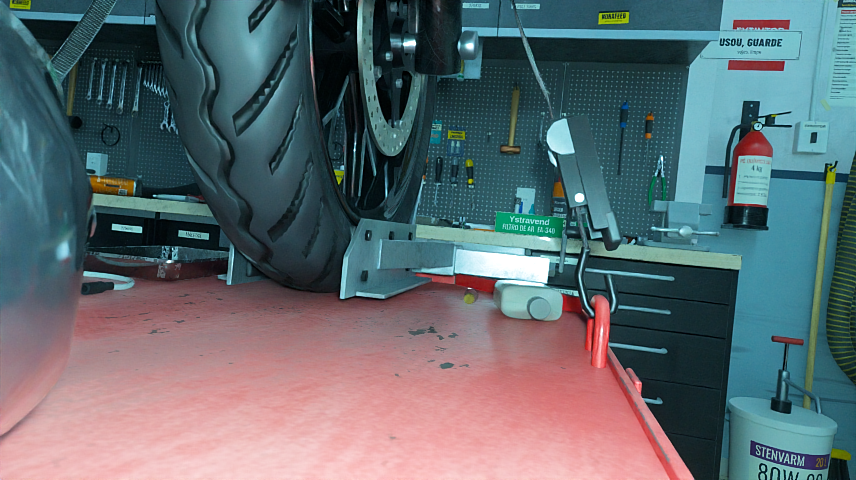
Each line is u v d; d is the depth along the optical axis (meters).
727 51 2.306
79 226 0.182
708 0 1.952
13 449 0.224
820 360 2.239
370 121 0.679
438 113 2.516
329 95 0.709
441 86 2.514
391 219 0.870
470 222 2.485
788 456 1.860
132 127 2.818
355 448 0.253
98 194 1.890
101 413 0.268
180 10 0.456
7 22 0.174
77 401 0.281
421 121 1.002
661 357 1.537
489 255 0.956
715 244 2.312
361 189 0.872
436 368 0.410
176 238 1.890
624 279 1.556
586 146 0.506
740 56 2.296
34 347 0.156
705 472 1.515
